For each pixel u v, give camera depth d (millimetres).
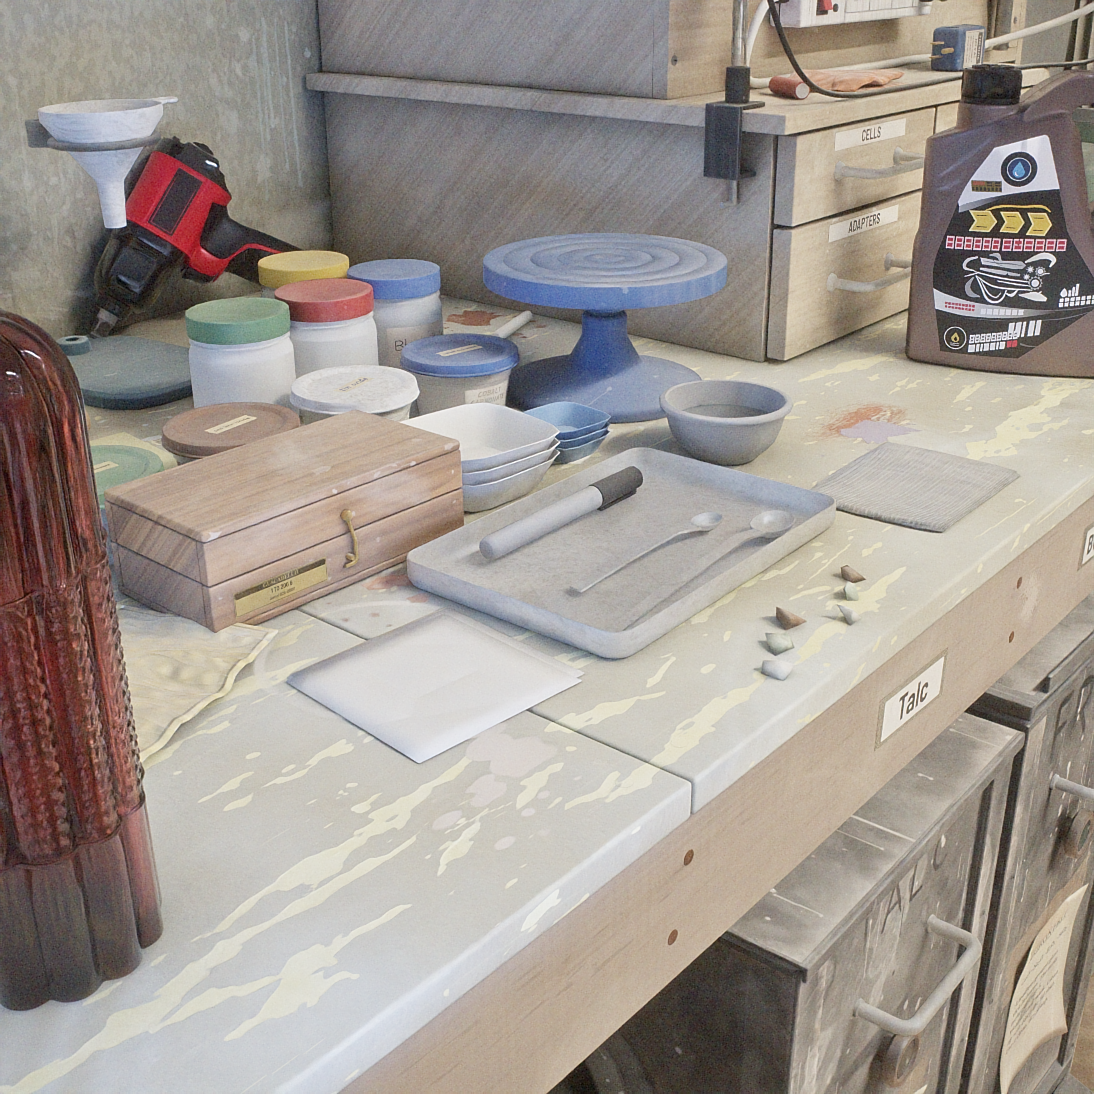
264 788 582
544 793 576
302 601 733
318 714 636
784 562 781
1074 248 1045
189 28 1231
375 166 1347
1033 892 1058
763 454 938
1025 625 886
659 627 692
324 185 1398
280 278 1071
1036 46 1830
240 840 549
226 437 841
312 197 1391
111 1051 445
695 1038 772
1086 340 1072
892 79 1187
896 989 857
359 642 699
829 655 682
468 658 681
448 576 731
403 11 1258
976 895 918
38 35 1124
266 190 1343
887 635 704
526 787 581
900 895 813
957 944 938
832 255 1134
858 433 973
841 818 732
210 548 679
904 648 737
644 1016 794
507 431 901
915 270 1101
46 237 1179
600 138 1162
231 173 1308
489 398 991
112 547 742
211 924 502
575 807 568
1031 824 1002
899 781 843
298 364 998
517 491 860
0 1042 448
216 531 679
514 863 534
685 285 957
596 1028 585
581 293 944
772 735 631
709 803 610
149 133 1020
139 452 814
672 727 623
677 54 1101
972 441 958
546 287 951
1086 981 1259
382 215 1362
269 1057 442
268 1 1287
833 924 723
